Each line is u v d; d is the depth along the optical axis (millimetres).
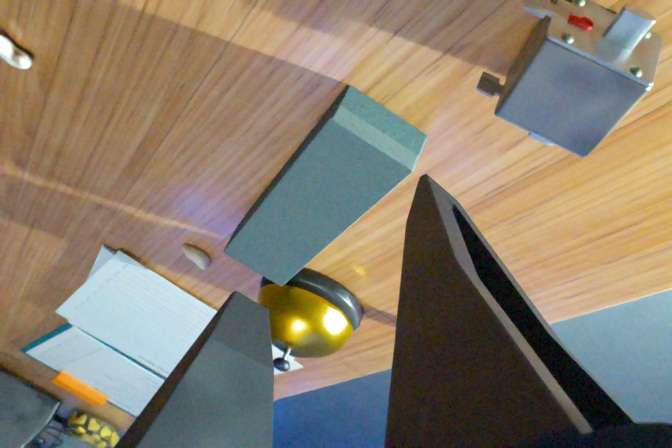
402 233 460
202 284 651
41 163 574
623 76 264
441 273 98
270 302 544
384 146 360
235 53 379
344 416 3928
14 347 1174
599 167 347
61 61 445
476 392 73
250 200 498
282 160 444
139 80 431
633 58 266
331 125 357
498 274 122
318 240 455
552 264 427
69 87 466
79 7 395
